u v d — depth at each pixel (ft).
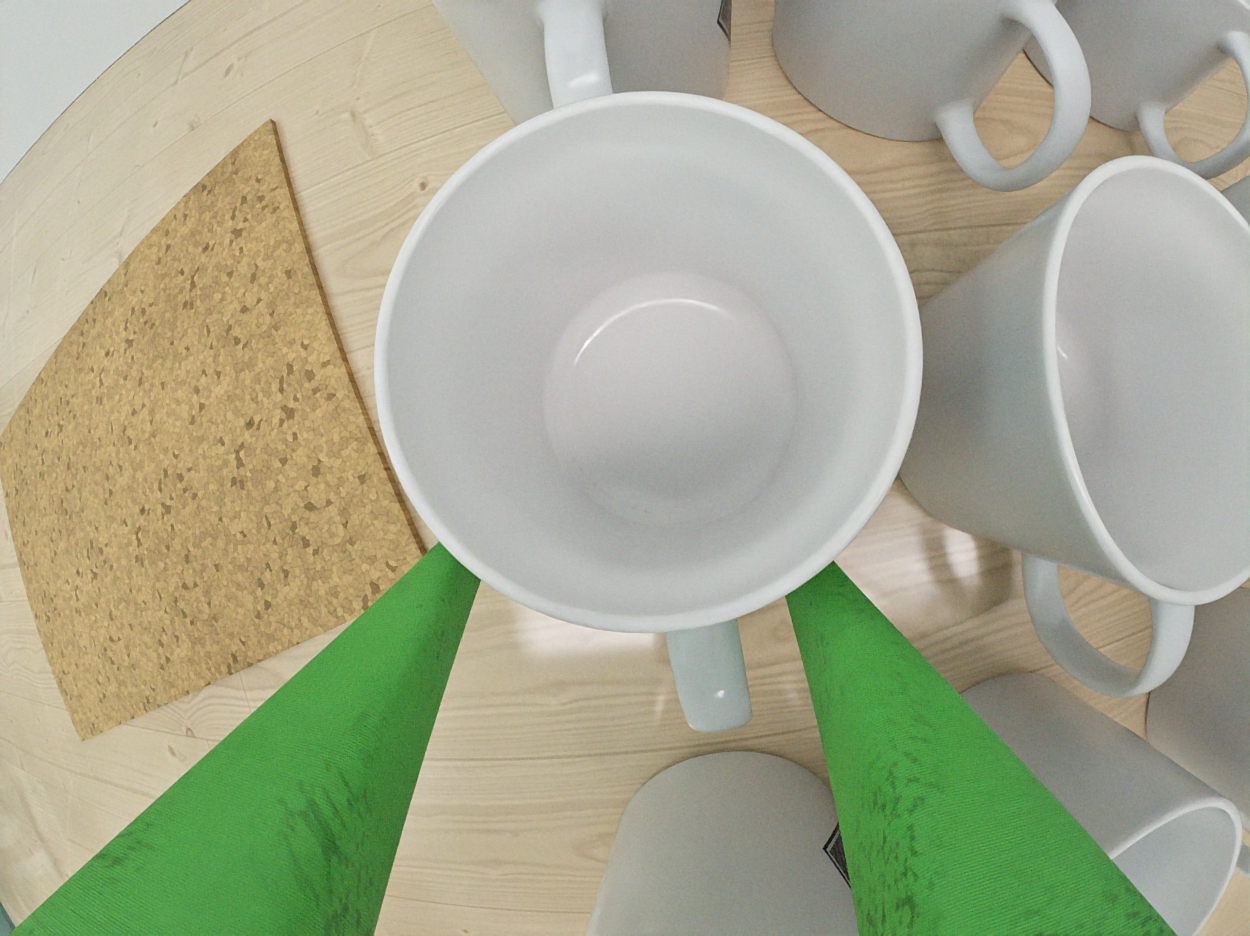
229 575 0.655
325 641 0.644
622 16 0.332
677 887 0.354
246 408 0.643
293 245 0.629
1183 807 0.201
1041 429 0.239
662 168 0.316
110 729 0.753
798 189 0.276
